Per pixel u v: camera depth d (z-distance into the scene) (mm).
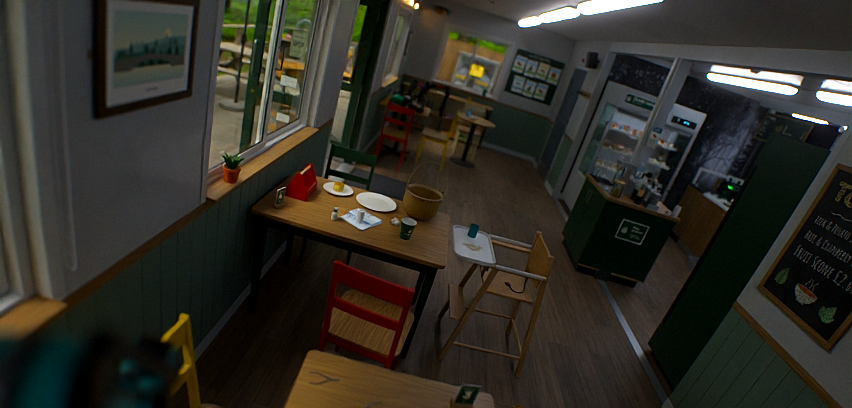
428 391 1467
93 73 1009
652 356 3375
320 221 2376
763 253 2517
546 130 8180
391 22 5179
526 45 7852
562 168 6611
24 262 1010
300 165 3149
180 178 1576
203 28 1430
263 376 2213
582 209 4667
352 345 2031
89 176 1102
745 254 2664
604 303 3997
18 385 279
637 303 4180
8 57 821
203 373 2113
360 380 1430
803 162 2390
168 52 1262
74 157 1030
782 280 2159
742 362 2273
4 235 961
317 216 2419
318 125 3335
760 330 2216
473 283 3700
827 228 1976
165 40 1230
